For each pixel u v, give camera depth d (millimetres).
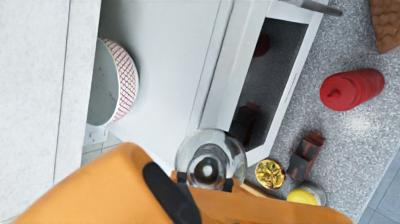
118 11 556
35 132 336
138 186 104
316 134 635
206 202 213
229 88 444
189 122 490
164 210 106
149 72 530
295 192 629
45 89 324
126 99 495
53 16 299
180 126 504
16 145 327
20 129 323
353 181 615
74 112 367
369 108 579
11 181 340
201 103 470
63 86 342
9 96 301
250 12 403
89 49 347
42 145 350
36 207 112
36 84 315
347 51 588
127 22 546
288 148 688
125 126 592
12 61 289
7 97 300
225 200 219
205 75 458
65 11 306
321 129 638
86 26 333
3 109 302
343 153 619
